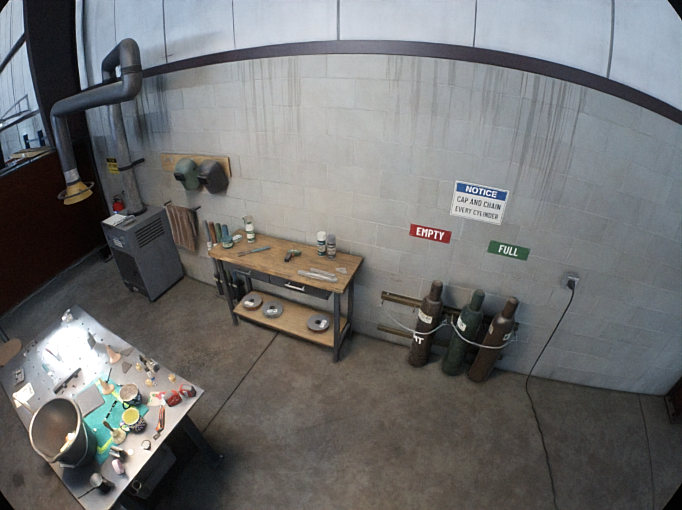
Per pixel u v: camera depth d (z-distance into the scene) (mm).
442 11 1512
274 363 2627
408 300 2508
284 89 2013
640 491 1181
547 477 1595
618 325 1842
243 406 2237
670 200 1283
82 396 1264
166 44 2324
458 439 1987
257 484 1706
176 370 2474
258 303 2900
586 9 1118
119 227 2735
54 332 1632
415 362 2557
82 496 811
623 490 1268
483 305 2274
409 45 1574
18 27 3027
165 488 1420
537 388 2296
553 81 1352
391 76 1717
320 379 2498
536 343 2240
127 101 2627
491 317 2289
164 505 1460
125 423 1120
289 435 2049
